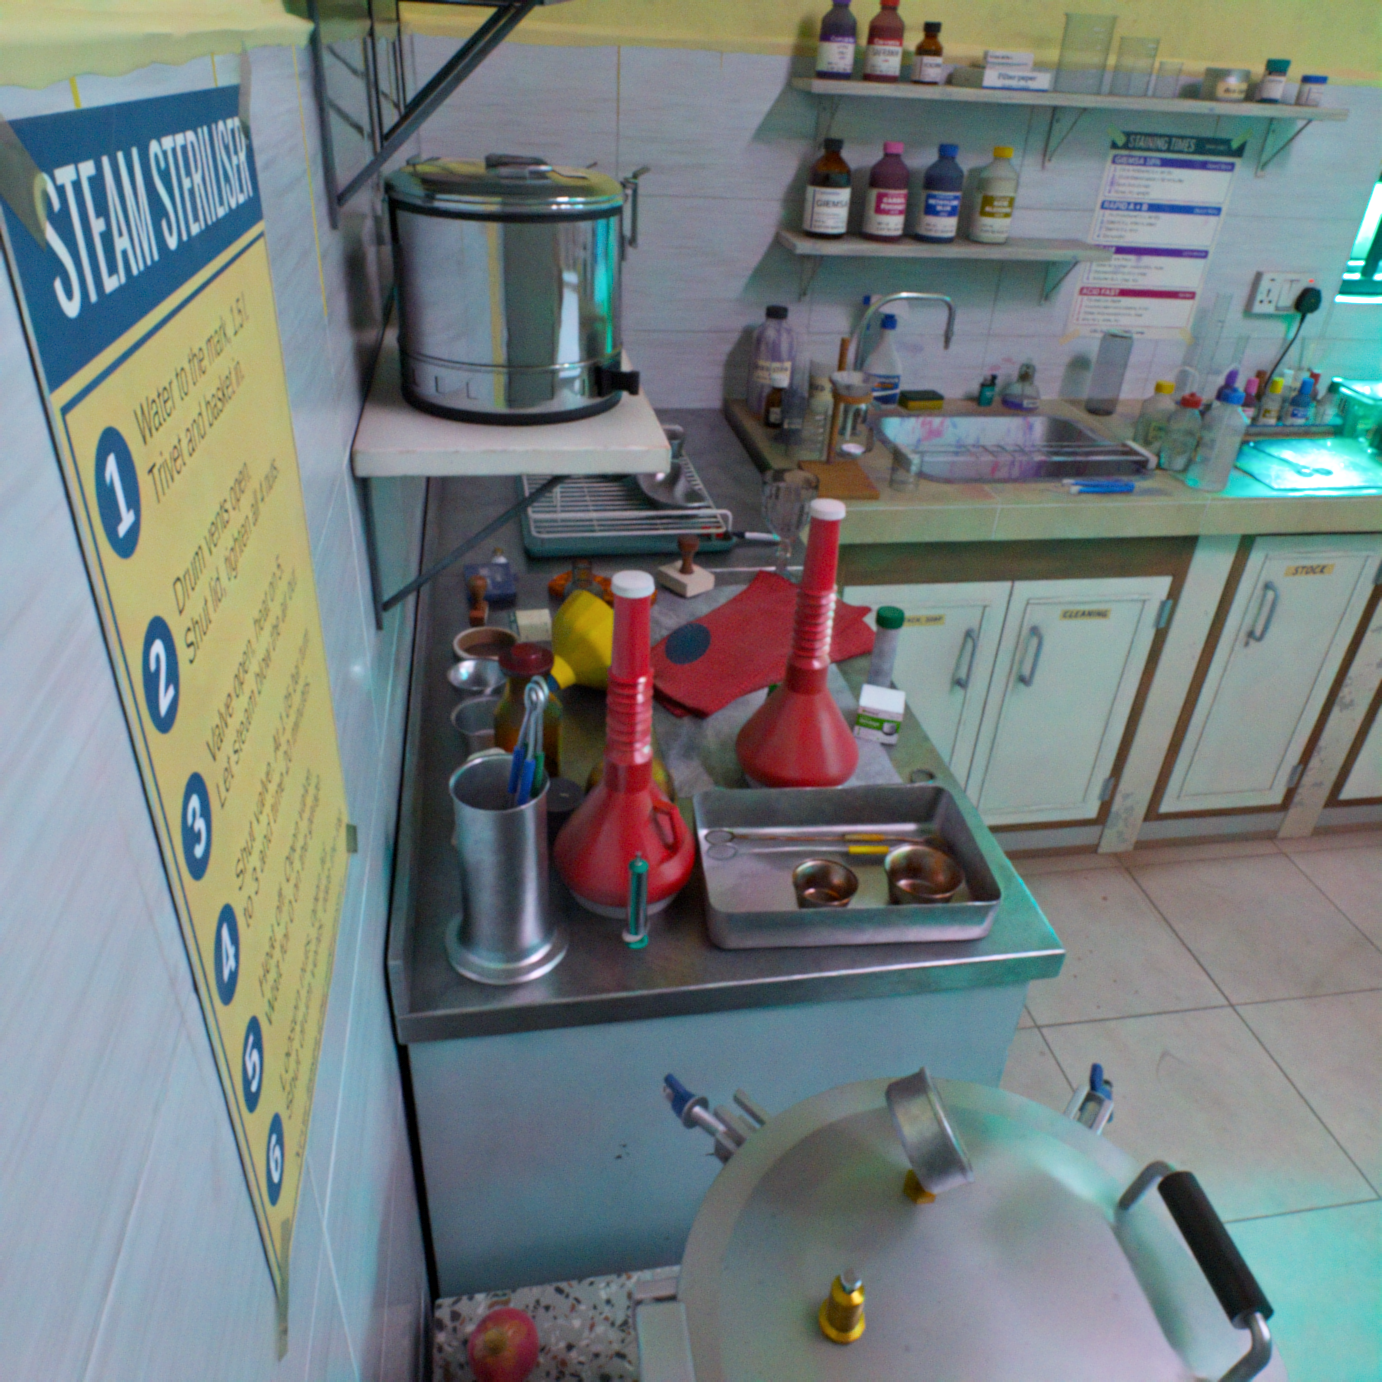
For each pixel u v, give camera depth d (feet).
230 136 1.423
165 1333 0.972
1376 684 7.509
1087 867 7.797
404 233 2.554
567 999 2.855
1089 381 7.872
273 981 1.438
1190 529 6.350
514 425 2.700
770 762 3.534
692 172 6.660
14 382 0.756
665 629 4.640
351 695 2.370
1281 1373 1.989
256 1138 1.306
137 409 0.993
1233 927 7.333
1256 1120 5.997
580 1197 3.359
